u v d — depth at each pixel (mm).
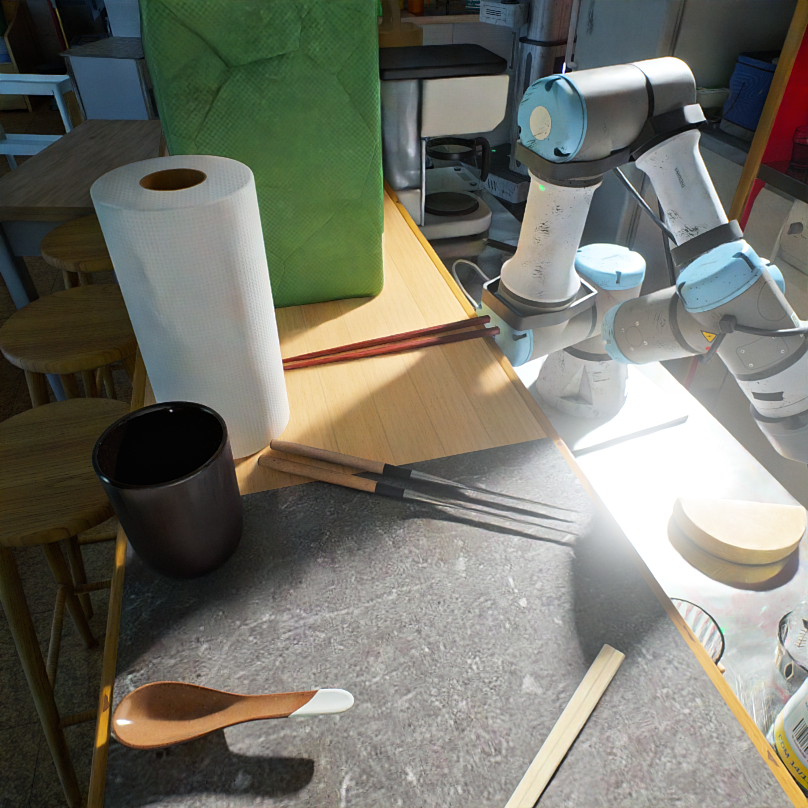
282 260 672
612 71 587
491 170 3549
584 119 562
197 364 455
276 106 579
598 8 2277
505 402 575
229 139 586
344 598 415
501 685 370
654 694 366
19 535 906
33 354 1253
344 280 702
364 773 333
